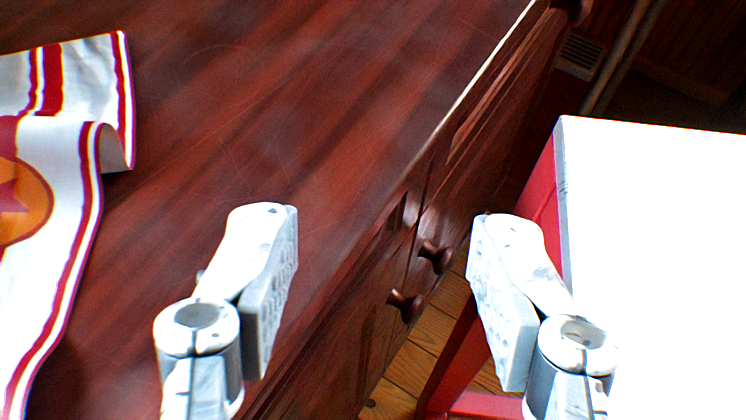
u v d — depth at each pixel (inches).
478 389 40.96
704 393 10.13
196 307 3.35
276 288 3.87
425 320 43.48
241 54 13.99
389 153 12.61
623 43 42.60
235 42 14.19
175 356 3.17
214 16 14.65
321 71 13.80
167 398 2.94
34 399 9.66
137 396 9.75
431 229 23.88
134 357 10.08
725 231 11.89
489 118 22.64
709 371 10.34
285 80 13.61
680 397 10.08
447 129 13.60
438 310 43.94
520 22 15.08
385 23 14.76
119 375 9.91
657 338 10.63
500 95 22.15
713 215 12.08
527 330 3.50
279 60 13.94
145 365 10.02
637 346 10.53
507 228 4.41
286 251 4.22
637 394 10.08
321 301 11.24
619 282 11.19
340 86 13.58
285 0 15.06
